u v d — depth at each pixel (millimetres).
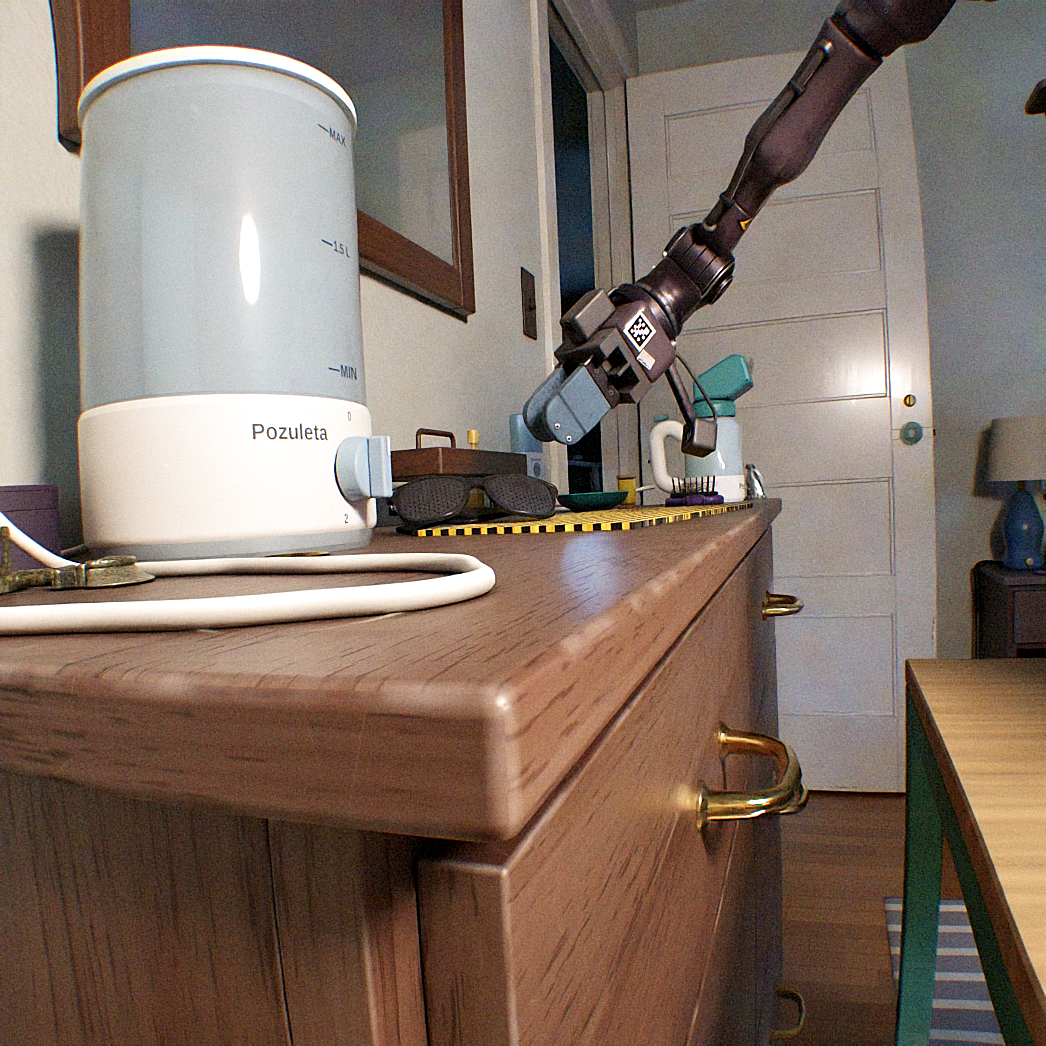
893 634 2259
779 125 552
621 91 2439
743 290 2322
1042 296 2304
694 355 2388
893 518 2242
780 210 2288
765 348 2326
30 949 158
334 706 108
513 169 1446
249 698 113
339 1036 129
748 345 2339
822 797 2321
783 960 1521
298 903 130
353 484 434
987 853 258
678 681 316
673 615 221
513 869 138
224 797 115
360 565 281
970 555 2431
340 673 113
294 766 110
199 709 115
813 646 2337
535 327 1526
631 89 2382
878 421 2233
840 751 2319
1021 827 272
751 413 2337
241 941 135
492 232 1338
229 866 135
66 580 280
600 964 192
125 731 121
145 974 145
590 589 194
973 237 2363
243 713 113
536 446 1064
